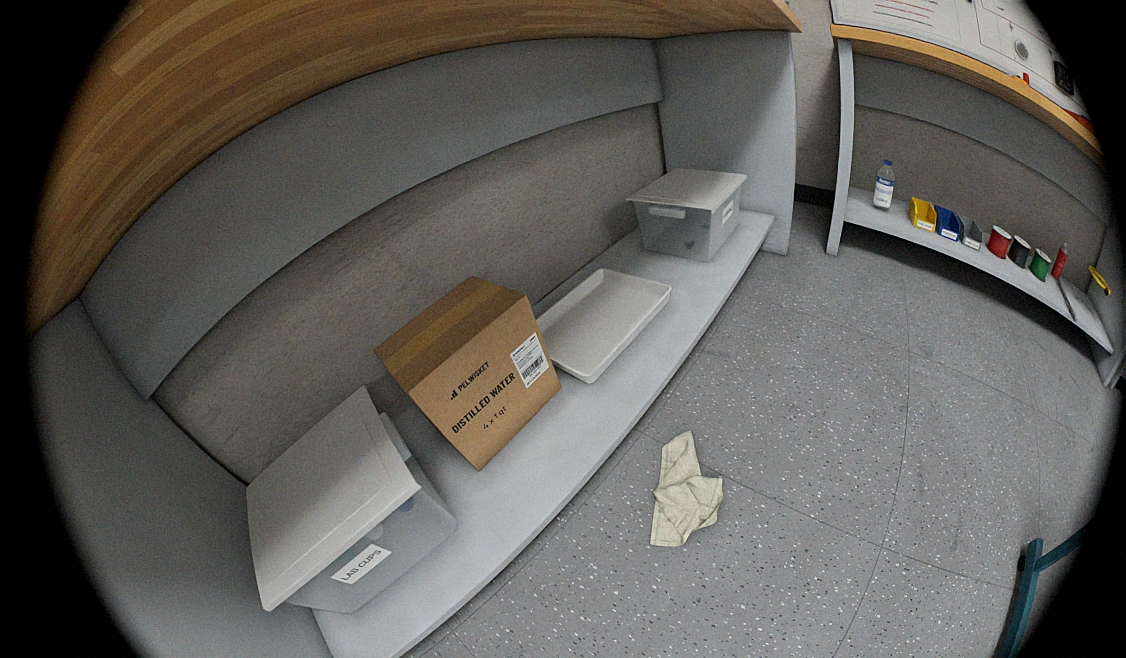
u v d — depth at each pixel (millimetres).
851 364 702
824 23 798
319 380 577
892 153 965
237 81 151
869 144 1035
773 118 854
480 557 428
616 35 767
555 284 1047
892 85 741
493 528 466
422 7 245
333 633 298
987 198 628
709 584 442
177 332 282
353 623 323
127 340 185
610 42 795
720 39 777
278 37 137
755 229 1019
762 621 354
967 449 376
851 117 721
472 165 707
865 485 467
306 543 284
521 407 598
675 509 565
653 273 931
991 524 209
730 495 566
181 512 192
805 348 791
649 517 576
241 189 328
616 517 591
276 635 197
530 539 457
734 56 792
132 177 95
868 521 409
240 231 350
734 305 994
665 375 643
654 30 733
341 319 589
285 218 410
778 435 632
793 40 969
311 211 444
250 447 459
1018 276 455
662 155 1270
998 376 430
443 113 562
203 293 317
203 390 362
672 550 512
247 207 348
